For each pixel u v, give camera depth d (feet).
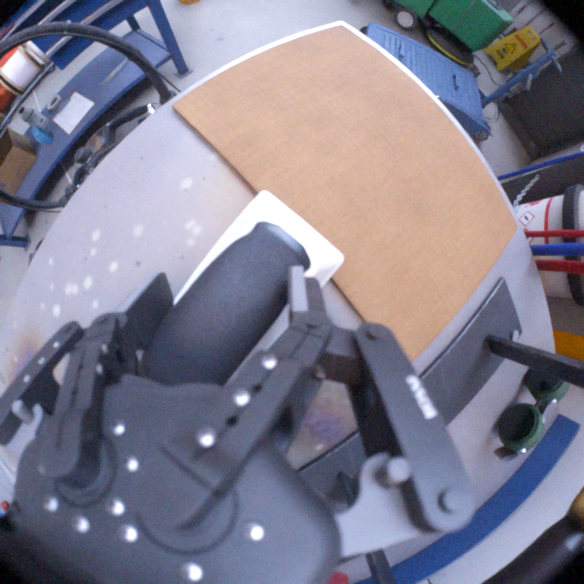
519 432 0.488
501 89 2.011
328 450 0.575
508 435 0.524
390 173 0.508
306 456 0.580
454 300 0.546
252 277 0.353
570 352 0.842
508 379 0.608
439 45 2.733
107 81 2.243
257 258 0.370
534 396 0.530
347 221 0.514
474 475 0.653
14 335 0.499
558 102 1.720
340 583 0.643
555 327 1.163
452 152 0.510
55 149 2.323
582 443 0.444
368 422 0.180
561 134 2.243
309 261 0.418
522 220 1.160
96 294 0.511
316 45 0.459
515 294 0.577
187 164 0.497
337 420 0.573
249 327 0.339
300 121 0.486
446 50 2.732
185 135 0.488
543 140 2.895
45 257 0.489
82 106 2.263
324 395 0.564
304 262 0.412
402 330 0.544
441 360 0.555
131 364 0.263
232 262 0.353
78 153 1.749
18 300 0.491
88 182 0.480
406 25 2.727
